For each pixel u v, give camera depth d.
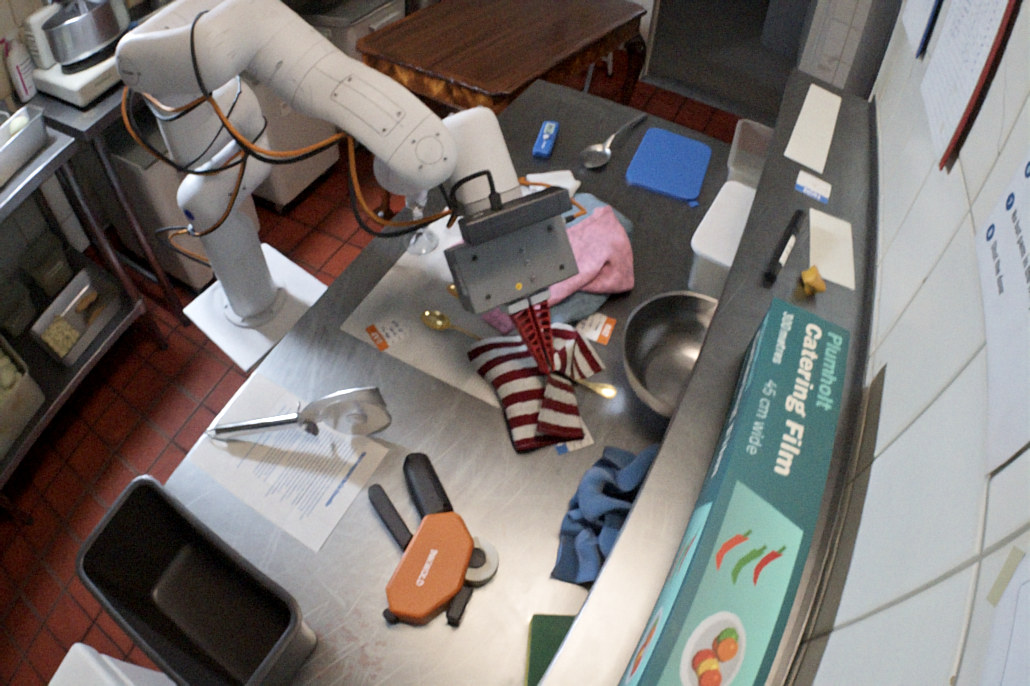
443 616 0.649
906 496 0.331
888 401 0.443
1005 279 0.278
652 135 1.203
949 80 0.445
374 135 0.577
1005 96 0.318
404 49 1.632
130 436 1.681
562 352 0.805
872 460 0.429
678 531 0.462
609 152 1.153
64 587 1.343
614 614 0.421
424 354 0.868
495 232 0.642
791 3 3.105
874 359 0.524
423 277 0.956
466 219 0.641
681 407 0.532
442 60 1.586
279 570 0.670
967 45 0.395
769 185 0.733
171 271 1.930
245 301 0.992
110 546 0.549
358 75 0.577
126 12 1.249
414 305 0.921
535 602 0.662
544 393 0.757
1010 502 0.201
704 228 0.890
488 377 0.825
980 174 0.359
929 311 0.413
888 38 1.468
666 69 3.102
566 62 1.666
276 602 0.627
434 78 1.581
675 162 1.149
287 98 0.600
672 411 0.746
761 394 0.445
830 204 0.720
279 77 0.579
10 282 1.661
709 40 3.420
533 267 0.719
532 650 0.587
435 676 0.604
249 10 0.534
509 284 0.712
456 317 0.910
